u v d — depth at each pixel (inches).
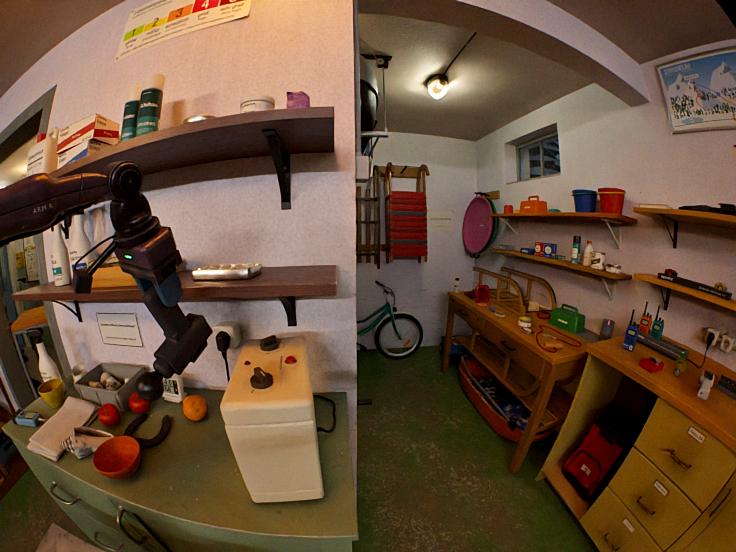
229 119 14.42
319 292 17.56
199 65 19.67
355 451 31.88
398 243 93.04
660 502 11.55
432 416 70.63
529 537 29.11
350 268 26.10
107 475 11.72
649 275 29.47
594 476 29.58
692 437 10.89
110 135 17.67
